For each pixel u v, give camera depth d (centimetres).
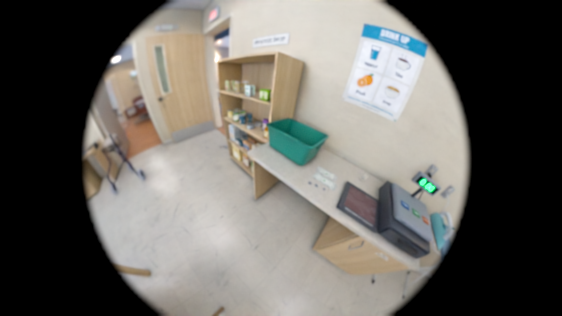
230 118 134.0
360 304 49.6
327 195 58.1
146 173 132.2
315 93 81.0
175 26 84.5
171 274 56.6
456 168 26.8
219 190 137.5
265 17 65.3
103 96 73.0
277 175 67.3
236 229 104.8
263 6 58.3
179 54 119.3
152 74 105.7
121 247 48.3
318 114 88.1
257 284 69.2
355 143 78.1
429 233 25.6
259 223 113.3
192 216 105.3
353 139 77.9
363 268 54.1
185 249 78.4
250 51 96.8
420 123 40.9
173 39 95.3
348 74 58.8
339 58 56.6
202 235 93.1
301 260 88.3
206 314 40.1
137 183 114.5
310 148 58.8
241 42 96.5
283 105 84.2
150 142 194.6
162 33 80.0
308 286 69.9
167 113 161.0
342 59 55.8
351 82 60.2
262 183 124.1
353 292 60.9
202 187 136.4
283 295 63.6
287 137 66.4
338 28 44.6
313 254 93.0
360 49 45.1
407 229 32.6
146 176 128.1
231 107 136.5
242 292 62.1
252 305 54.7
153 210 96.1
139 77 96.3
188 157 175.8
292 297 62.4
